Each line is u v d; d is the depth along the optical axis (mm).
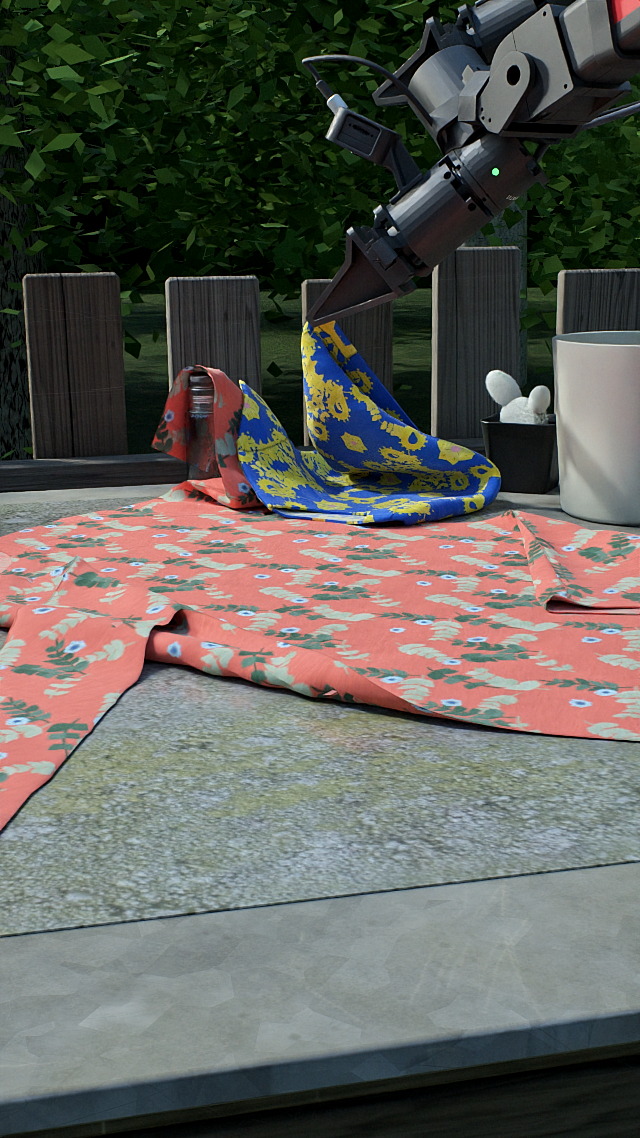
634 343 1102
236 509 1079
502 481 1150
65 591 820
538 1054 396
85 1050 384
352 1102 454
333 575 878
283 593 837
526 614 787
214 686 679
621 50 895
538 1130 468
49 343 1245
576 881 478
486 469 1086
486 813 531
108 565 910
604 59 901
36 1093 366
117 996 410
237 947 437
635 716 625
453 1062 391
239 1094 378
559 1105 467
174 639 705
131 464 1247
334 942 439
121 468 1246
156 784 562
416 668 695
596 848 501
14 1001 408
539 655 713
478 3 1121
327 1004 405
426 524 1021
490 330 1334
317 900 467
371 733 615
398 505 1072
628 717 624
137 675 689
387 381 1323
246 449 1087
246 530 1008
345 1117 450
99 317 1250
